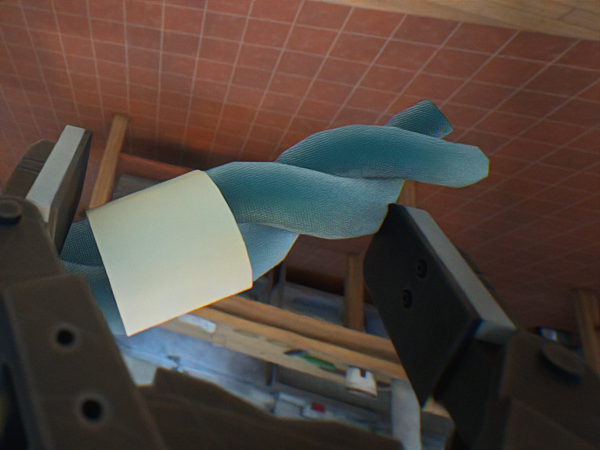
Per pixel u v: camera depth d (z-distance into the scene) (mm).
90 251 115
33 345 58
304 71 1920
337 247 2771
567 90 1610
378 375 2036
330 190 111
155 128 2695
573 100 1638
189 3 1789
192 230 107
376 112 2004
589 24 1385
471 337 84
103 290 108
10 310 63
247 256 107
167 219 109
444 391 88
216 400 63
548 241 2472
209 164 2878
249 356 3649
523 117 1777
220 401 63
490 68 1628
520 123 1808
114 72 2335
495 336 83
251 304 2142
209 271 106
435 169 114
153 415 59
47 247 82
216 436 58
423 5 1496
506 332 82
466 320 84
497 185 2189
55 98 2745
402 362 99
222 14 1787
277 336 2021
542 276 2829
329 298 3784
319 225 111
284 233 118
